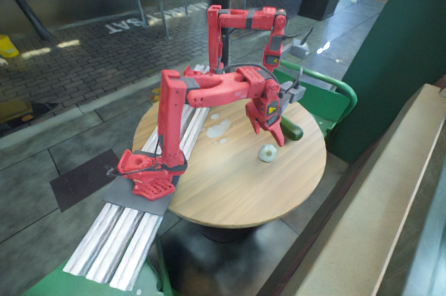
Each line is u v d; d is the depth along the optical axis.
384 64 0.902
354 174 0.914
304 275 0.320
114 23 3.235
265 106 0.323
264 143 0.539
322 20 3.354
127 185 0.411
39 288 0.530
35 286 0.533
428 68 0.803
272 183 0.456
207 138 0.551
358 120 1.136
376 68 0.933
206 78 0.287
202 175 0.470
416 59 0.814
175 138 0.288
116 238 0.352
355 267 0.316
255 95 0.305
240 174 0.472
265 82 0.301
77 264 0.321
